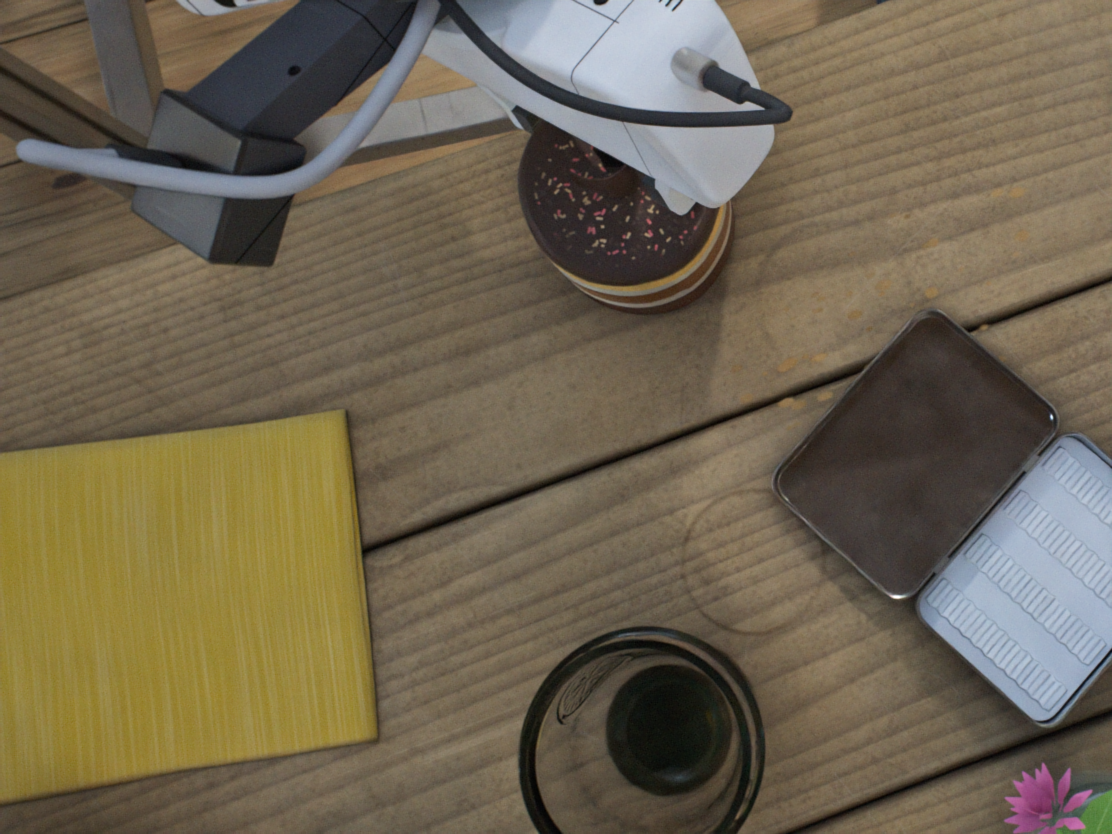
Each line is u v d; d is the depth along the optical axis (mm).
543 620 646
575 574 649
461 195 672
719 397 659
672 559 650
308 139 1306
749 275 666
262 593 644
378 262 668
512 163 674
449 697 642
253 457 652
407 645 645
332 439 653
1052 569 644
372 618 647
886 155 674
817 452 654
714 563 649
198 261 668
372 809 636
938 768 639
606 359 662
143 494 650
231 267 668
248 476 651
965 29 681
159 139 460
